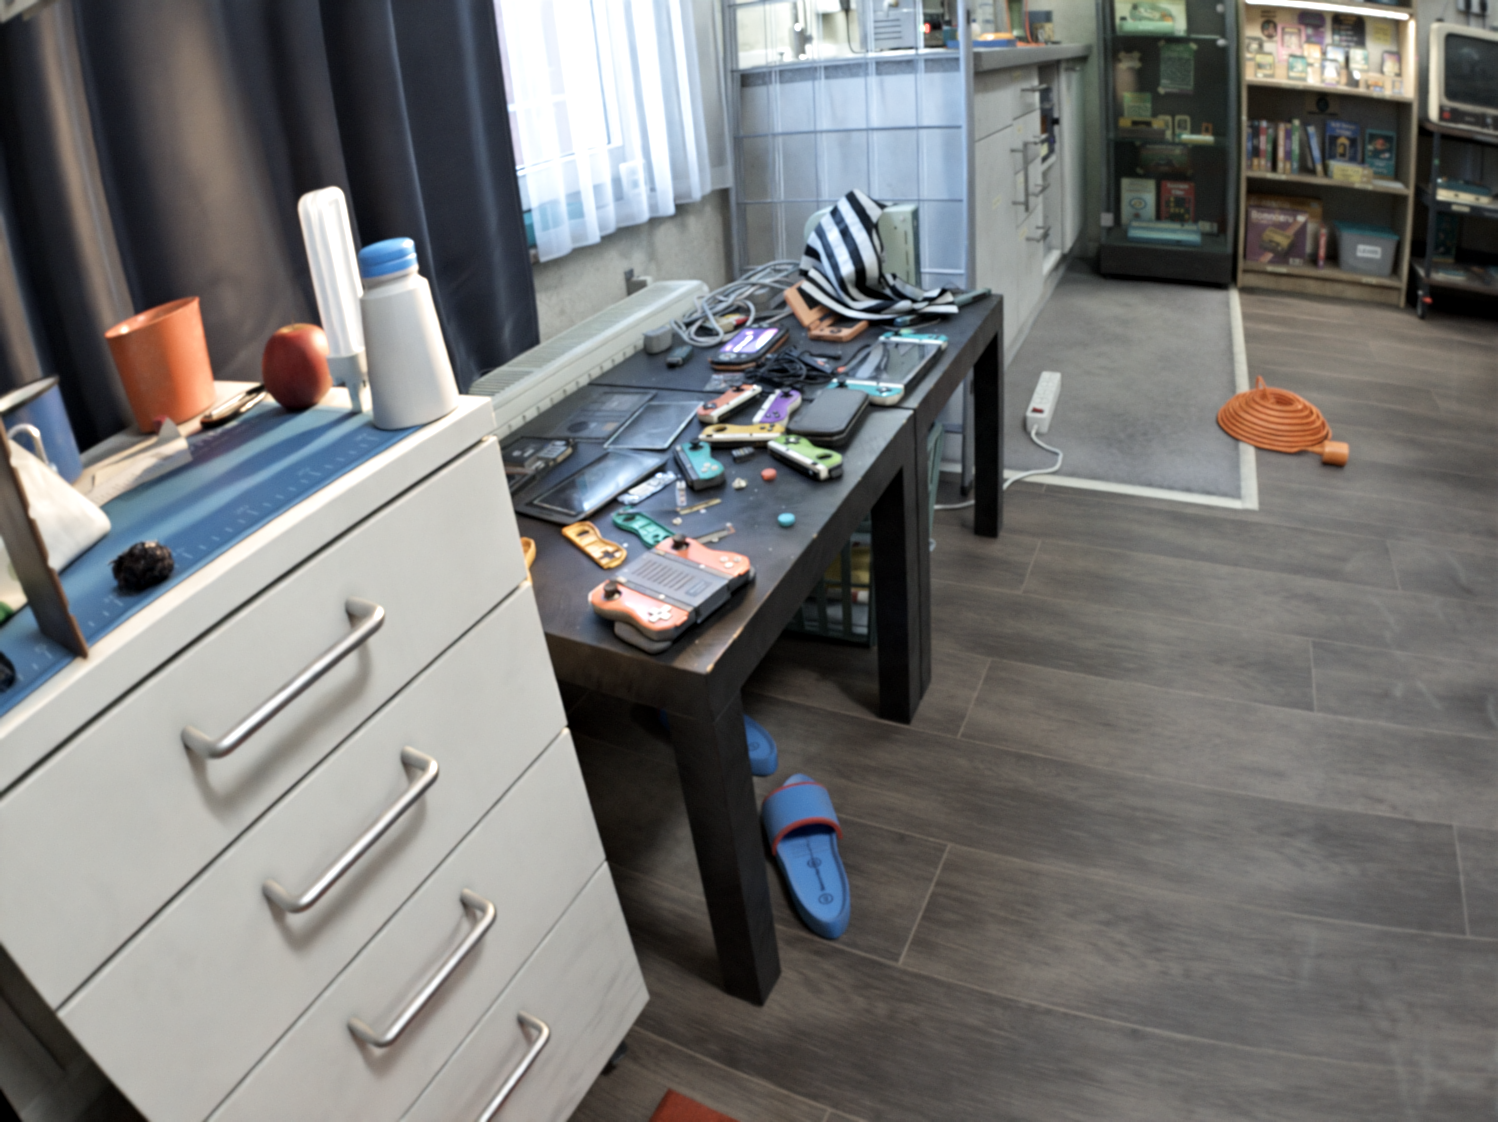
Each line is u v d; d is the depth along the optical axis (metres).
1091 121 3.384
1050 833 1.092
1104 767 1.176
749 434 1.096
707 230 1.953
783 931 1.020
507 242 1.331
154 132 0.737
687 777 0.796
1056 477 1.927
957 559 1.695
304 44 0.878
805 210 1.970
